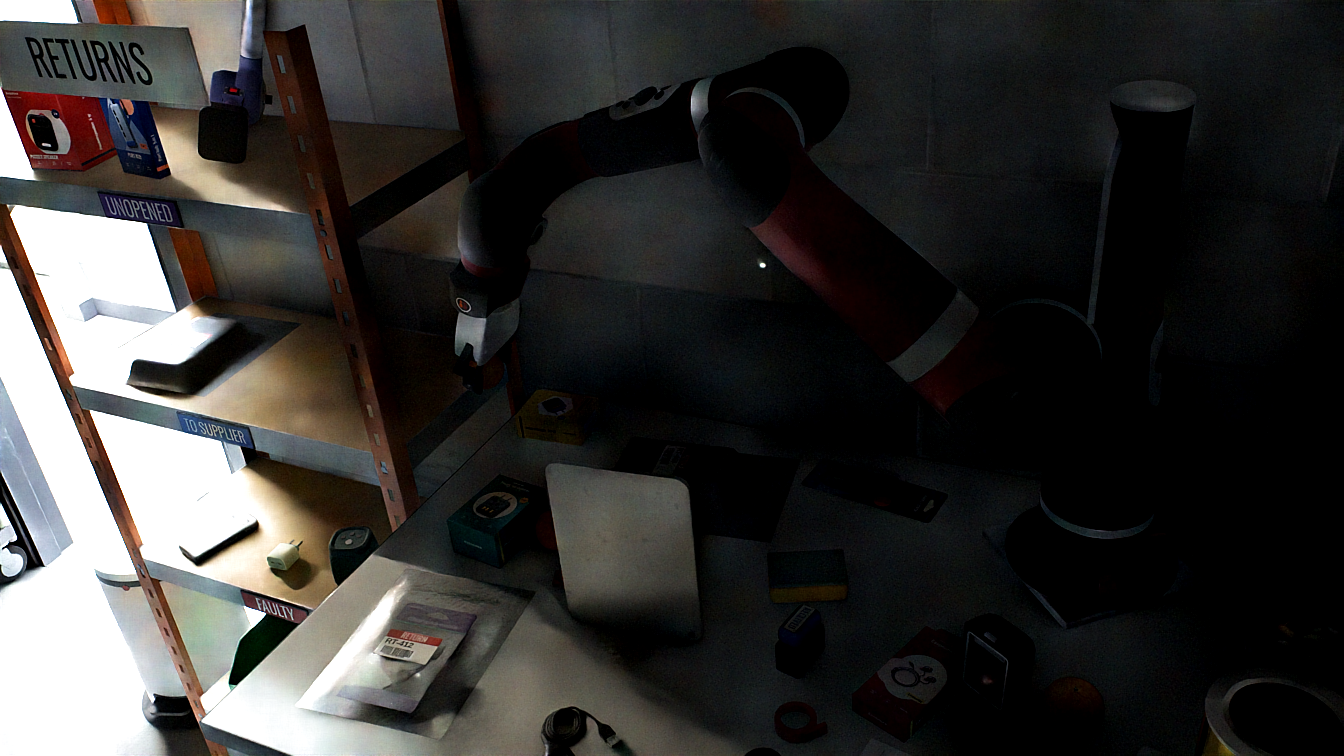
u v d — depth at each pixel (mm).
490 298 1480
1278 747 908
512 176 1427
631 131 1387
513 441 1830
